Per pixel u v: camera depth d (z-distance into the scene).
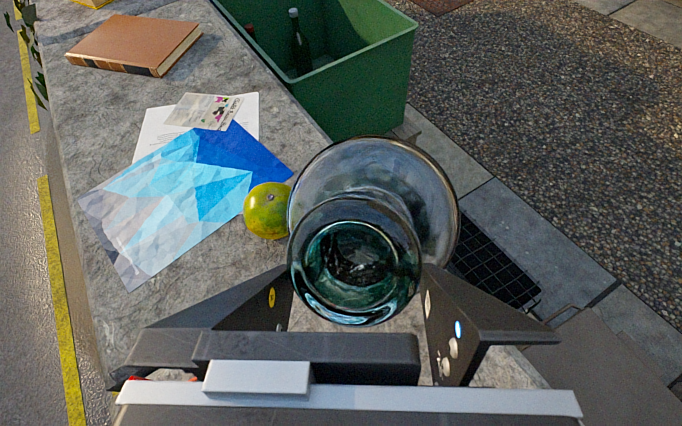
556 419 0.067
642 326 1.239
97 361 1.327
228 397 0.073
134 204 0.514
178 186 0.525
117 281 0.448
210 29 0.777
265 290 0.130
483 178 1.655
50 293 1.502
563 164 1.666
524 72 2.061
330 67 0.816
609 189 1.569
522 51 2.173
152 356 0.081
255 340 0.078
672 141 1.690
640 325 1.242
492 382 0.351
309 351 0.075
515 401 0.070
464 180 1.656
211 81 0.669
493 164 1.700
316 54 1.395
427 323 0.153
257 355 0.075
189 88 0.662
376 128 1.105
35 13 0.857
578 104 1.879
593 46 2.144
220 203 0.501
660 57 2.037
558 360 0.848
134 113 0.632
